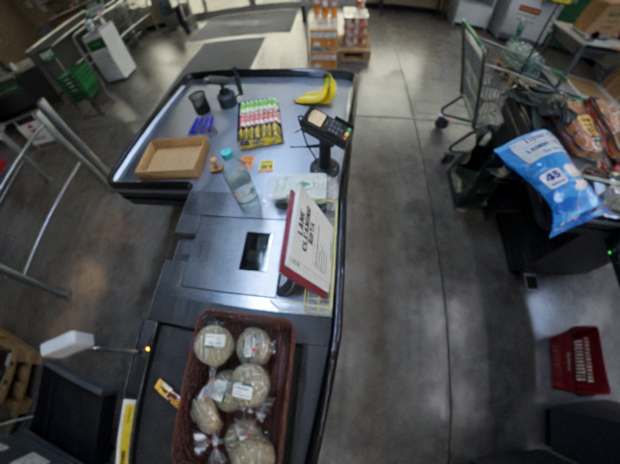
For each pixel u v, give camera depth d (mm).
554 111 925
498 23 3073
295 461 527
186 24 3680
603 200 752
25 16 3516
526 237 1349
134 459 521
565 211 738
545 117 1020
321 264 680
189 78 1381
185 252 820
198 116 1188
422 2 3554
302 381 618
